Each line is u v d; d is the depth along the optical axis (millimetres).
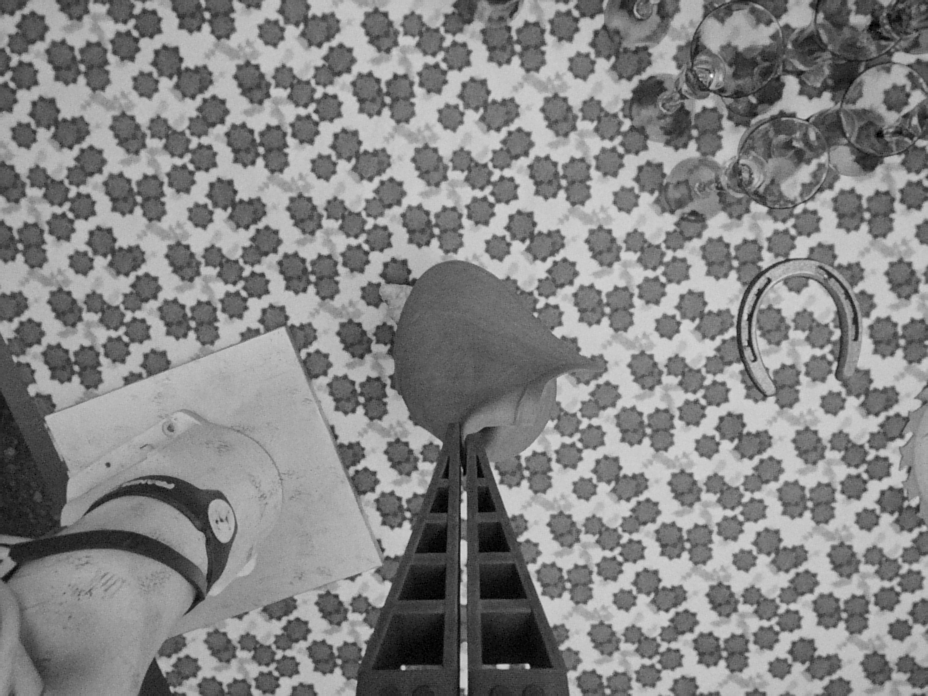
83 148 578
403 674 130
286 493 609
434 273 460
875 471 606
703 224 576
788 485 610
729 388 598
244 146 574
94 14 561
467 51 559
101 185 582
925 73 554
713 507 615
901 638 631
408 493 619
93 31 563
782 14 549
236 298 595
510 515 620
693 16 551
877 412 598
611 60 557
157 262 591
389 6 555
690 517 617
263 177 578
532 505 618
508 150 570
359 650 644
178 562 427
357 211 581
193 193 581
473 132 569
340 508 610
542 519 620
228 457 563
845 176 568
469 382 251
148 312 598
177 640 647
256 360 591
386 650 141
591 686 645
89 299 598
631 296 587
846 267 579
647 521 618
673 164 569
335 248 586
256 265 590
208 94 569
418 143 571
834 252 577
